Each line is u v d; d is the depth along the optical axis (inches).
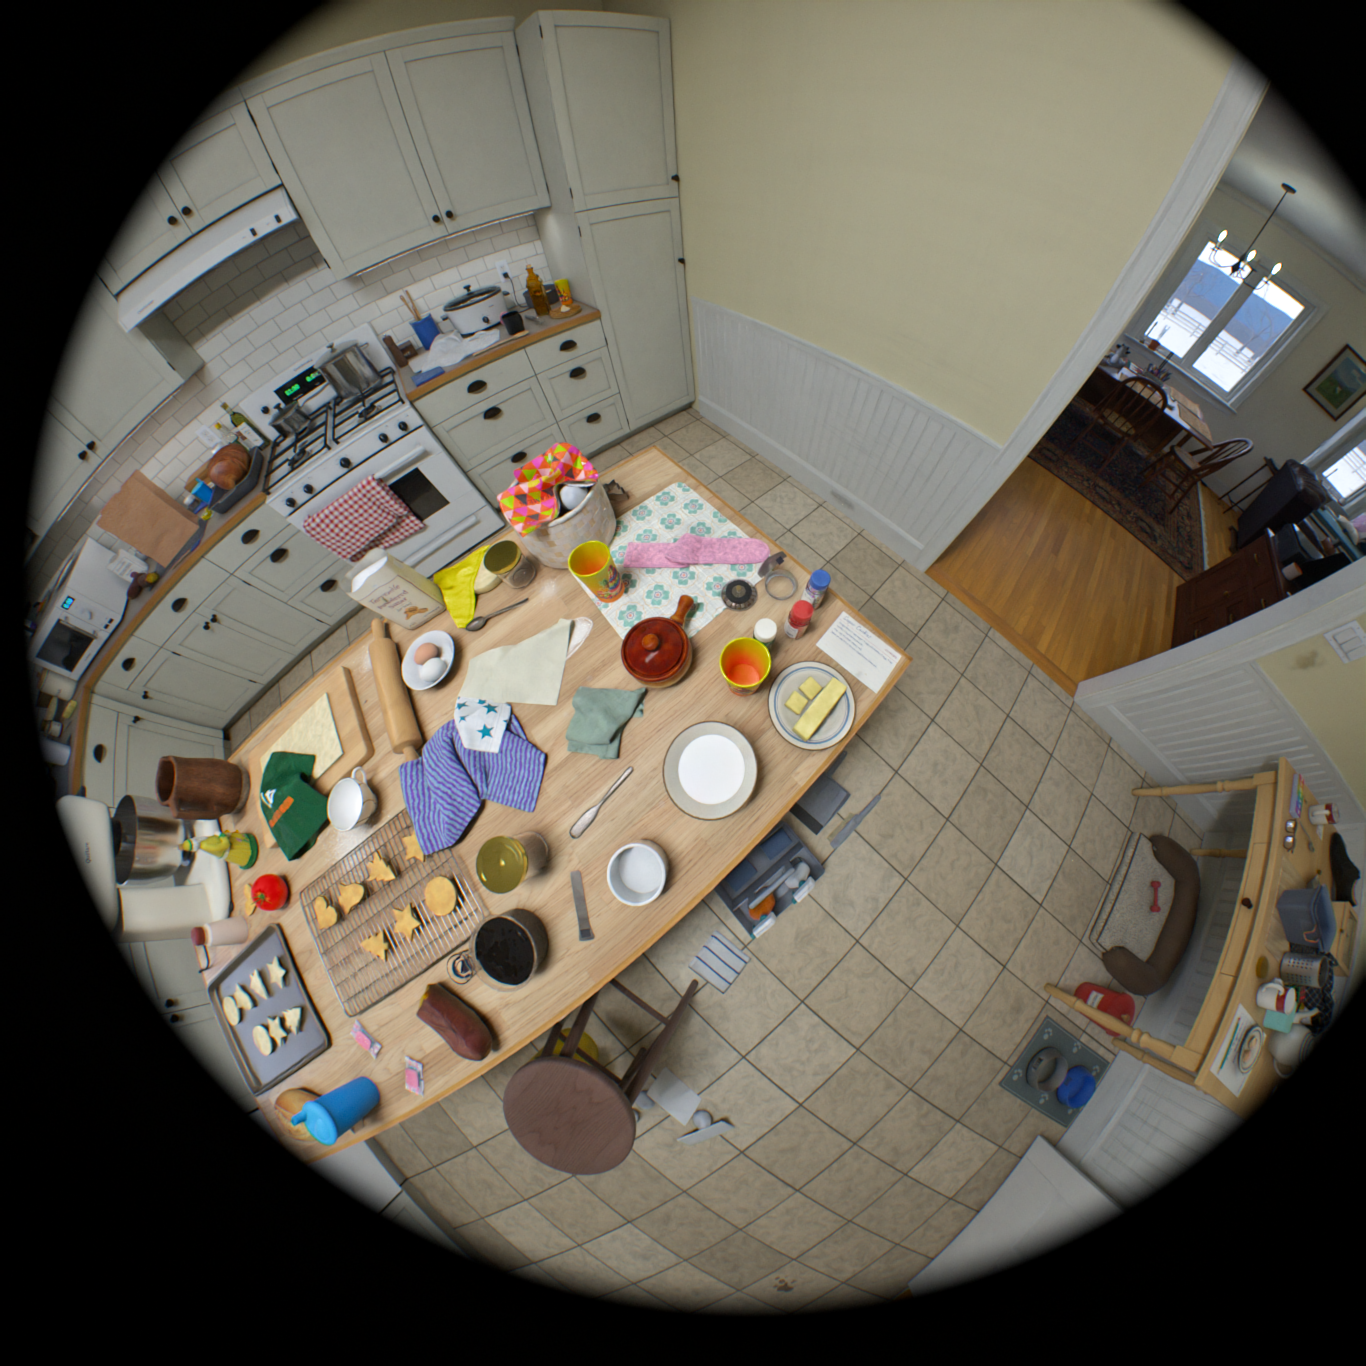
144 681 24.32
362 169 23.39
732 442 92.36
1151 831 45.03
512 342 52.30
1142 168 14.55
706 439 92.61
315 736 18.65
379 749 19.92
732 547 29.75
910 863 45.85
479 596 26.82
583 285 57.28
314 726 19.00
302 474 36.49
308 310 34.91
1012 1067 27.89
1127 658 63.69
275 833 13.93
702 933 40.66
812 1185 20.02
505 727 20.92
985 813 49.24
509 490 24.30
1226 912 28.68
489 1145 19.13
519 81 26.98
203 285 18.77
